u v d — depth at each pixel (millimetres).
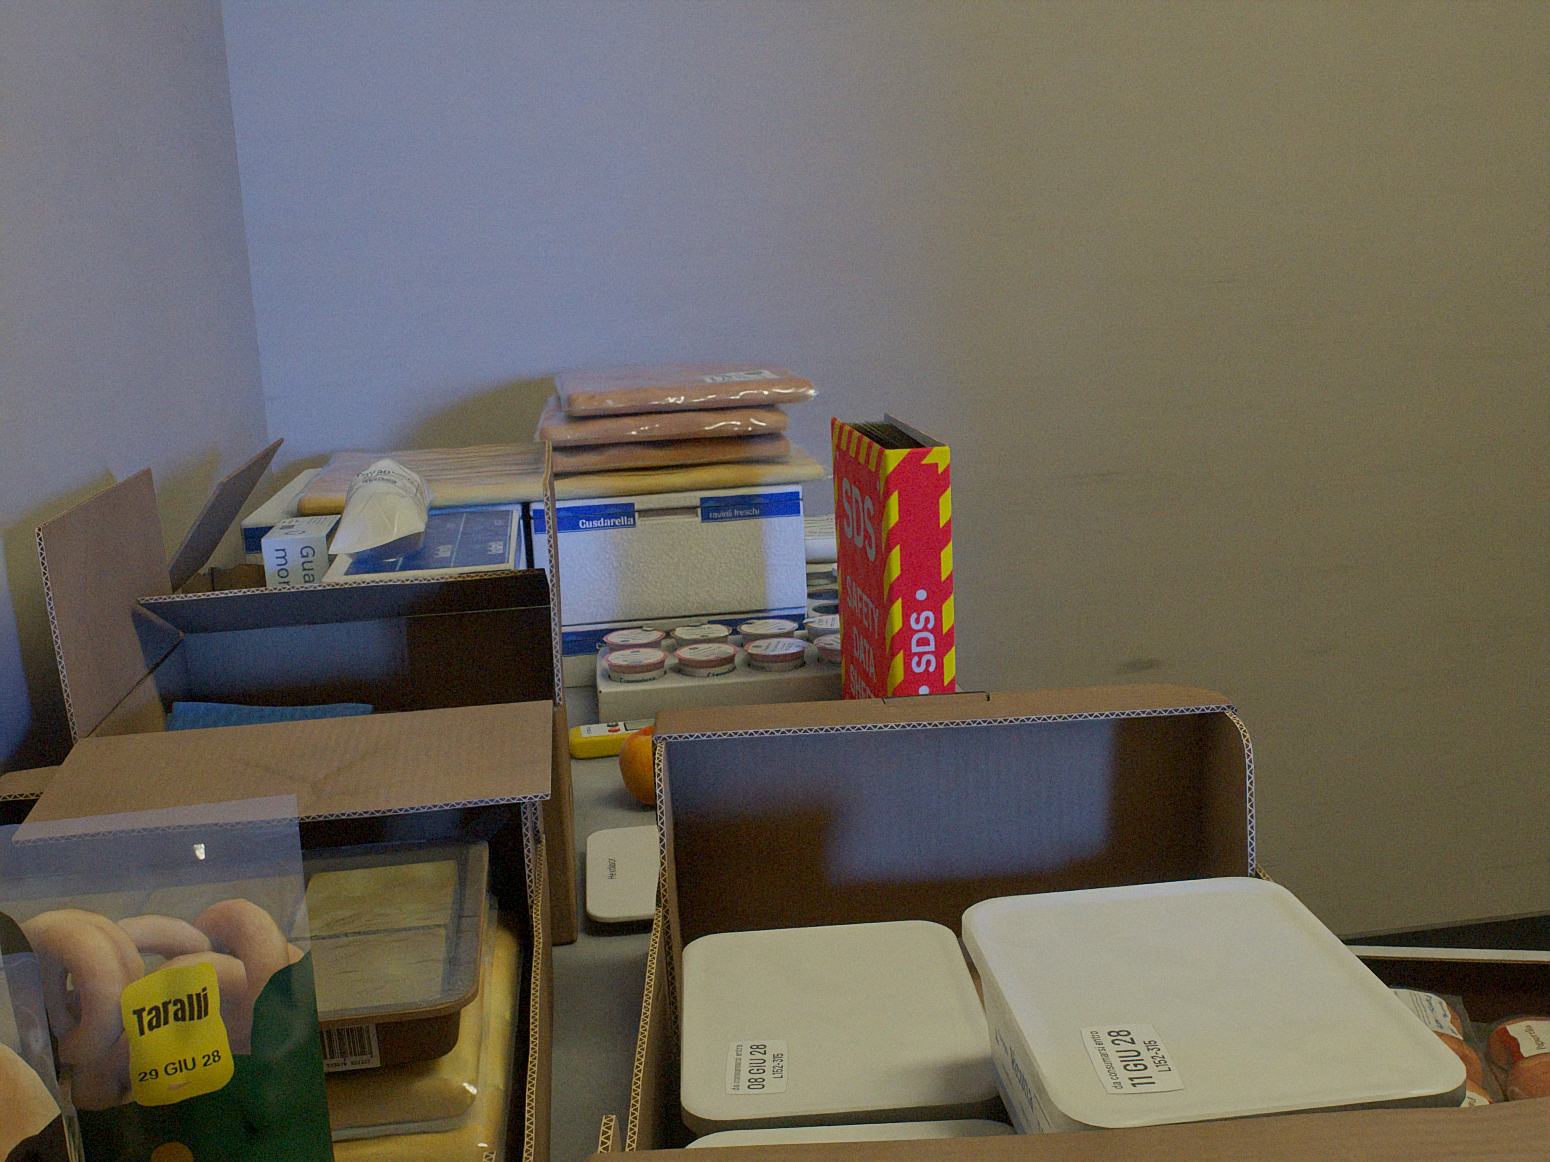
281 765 968
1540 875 2534
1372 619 2399
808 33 2109
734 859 1020
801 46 2112
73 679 1033
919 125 2154
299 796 926
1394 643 2412
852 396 2219
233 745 1002
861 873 1023
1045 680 2347
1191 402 2288
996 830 1019
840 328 2197
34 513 1178
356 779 947
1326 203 2254
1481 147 2268
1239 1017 617
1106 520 2308
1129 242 2227
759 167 2137
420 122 2066
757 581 1739
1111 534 2314
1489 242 2300
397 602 1269
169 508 1576
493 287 2122
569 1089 912
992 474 2270
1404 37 2220
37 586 1173
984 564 2297
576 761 1491
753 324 2180
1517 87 2257
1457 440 2357
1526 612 2433
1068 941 690
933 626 1282
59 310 1272
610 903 1124
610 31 2075
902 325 2208
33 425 1190
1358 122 2236
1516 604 2427
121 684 1135
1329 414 2321
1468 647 2431
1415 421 2342
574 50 2074
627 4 2071
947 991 827
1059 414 2265
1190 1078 575
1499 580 2415
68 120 1329
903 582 1271
